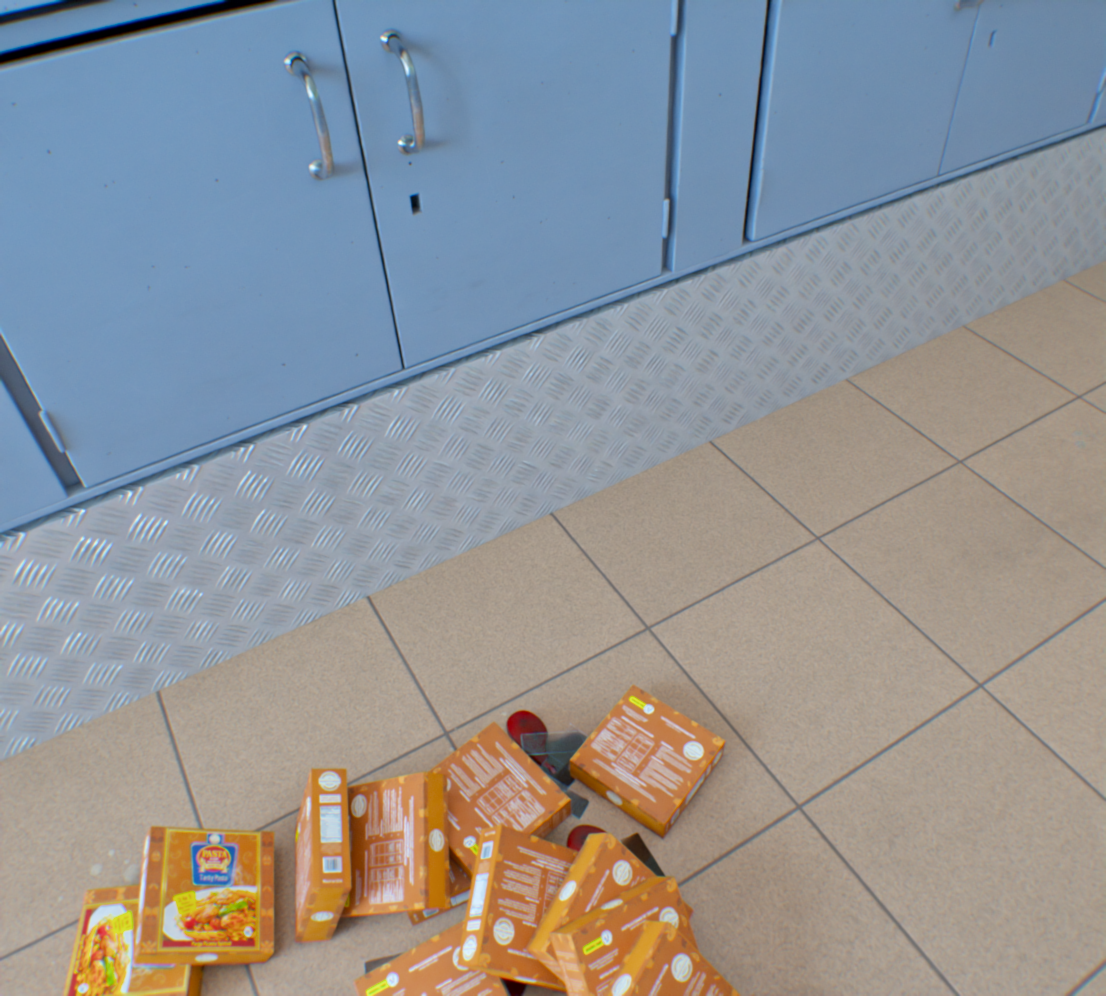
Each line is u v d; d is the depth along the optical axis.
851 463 1.396
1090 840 0.947
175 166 0.782
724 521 1.320
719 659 1.147
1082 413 1.454
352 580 1.216
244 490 1.034
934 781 1.010
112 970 0.867
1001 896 0.912
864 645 1.150
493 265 1.024
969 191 1.408
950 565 1.238
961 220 1.444
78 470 0.909
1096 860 0.931
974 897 0.913
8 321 0.786
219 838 0.934
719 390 1.382
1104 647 1.125
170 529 1.012
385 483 1.141
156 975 0.862
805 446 1.429
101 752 1.090
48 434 0.889
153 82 0.732
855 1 1.059
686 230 1.145
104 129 0.734
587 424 1.272
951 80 1.231
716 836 0.979
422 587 1.258
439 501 1.211
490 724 1.013
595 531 1.319
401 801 0.906
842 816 0.987
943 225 1.427
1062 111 1.410
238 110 0.781
